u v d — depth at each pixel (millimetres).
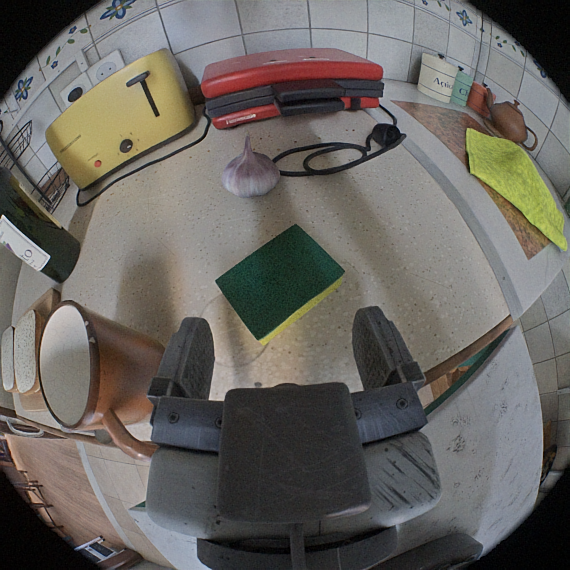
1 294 192
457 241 193
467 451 117
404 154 250
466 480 102
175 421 63
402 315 172
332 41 297
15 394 152
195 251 214
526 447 87
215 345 177
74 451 798
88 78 181
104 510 591
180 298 196
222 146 282
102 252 232
